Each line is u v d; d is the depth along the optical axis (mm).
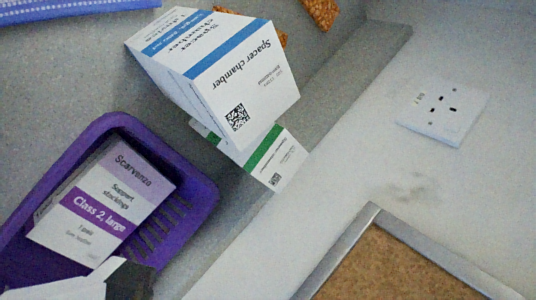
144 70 334
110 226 350
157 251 373
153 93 355
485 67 401
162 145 307
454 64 427
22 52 257
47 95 285
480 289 251
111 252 363
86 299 74
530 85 356
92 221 333
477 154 339
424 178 351
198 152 427
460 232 301
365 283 302
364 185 379
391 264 302
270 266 369
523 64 377
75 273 372
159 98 362
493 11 453
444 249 283
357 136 427
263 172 310
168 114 378
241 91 221
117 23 302
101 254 355
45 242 305
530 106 341
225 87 211
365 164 396
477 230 294
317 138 440
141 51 270
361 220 337
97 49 299
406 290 282
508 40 409
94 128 259
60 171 252
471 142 350
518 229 277
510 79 373
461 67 419
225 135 239
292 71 481
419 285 280
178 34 263
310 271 345
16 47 252
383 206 353
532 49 383
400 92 440
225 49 207
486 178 319
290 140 317
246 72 217
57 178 253
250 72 219
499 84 377
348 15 512
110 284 79
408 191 350
